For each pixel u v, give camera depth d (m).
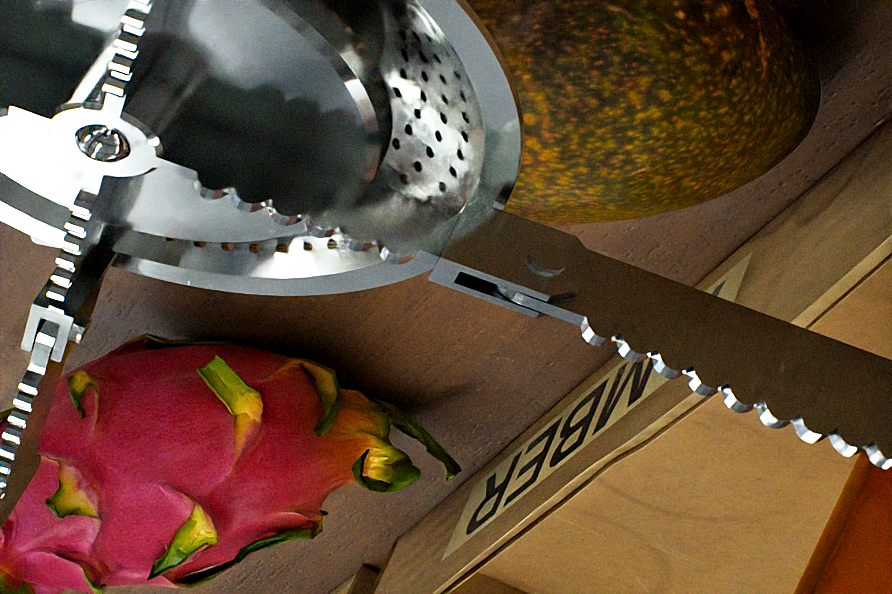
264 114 0.182
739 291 0.483
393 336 0.581
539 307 0.183
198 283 0.212
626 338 0.182
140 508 0.556
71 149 0.184
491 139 0.182
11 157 0.198
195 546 0.561
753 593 0.634
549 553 0.647
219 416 0.562
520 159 0.183
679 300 0.186
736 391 0.181
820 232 0.454
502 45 0.379
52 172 0.198
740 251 0.503
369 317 0.576
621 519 0.620
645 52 0.381
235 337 0.602
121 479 0.555
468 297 0.556
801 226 0.470
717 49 0.389
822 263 0.440
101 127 0.180
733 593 0.638
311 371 0.592
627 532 0.625
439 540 0.612
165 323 0.606
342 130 0.181
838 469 0.569
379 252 0.183
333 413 0.572
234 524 0.568
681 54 0.384
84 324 0.212
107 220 0.202
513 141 0.181
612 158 0.389
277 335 0.596
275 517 0.574
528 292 0.182
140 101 0.180
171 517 0.558
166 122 0.182
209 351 0.581
